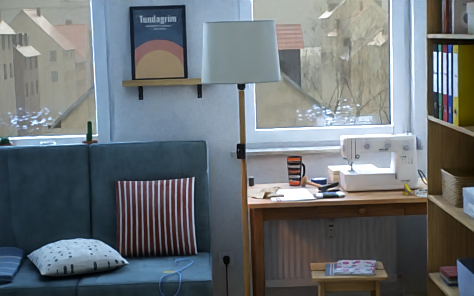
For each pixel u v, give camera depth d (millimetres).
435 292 4325
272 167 5217
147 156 4984
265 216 4544
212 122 5173
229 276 5283
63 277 4464
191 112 5162
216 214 5237
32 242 4939
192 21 5102
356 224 5179
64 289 4340
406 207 4566
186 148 4996
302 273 5201
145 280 4374
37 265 4522
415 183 4721
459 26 3944
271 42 4154
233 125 5180
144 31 5069
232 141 5190
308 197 4570
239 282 5290
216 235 5252
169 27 5074
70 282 4390
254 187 4957
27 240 4939
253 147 5300
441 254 4304
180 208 4848
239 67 4086
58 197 4956
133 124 5158
